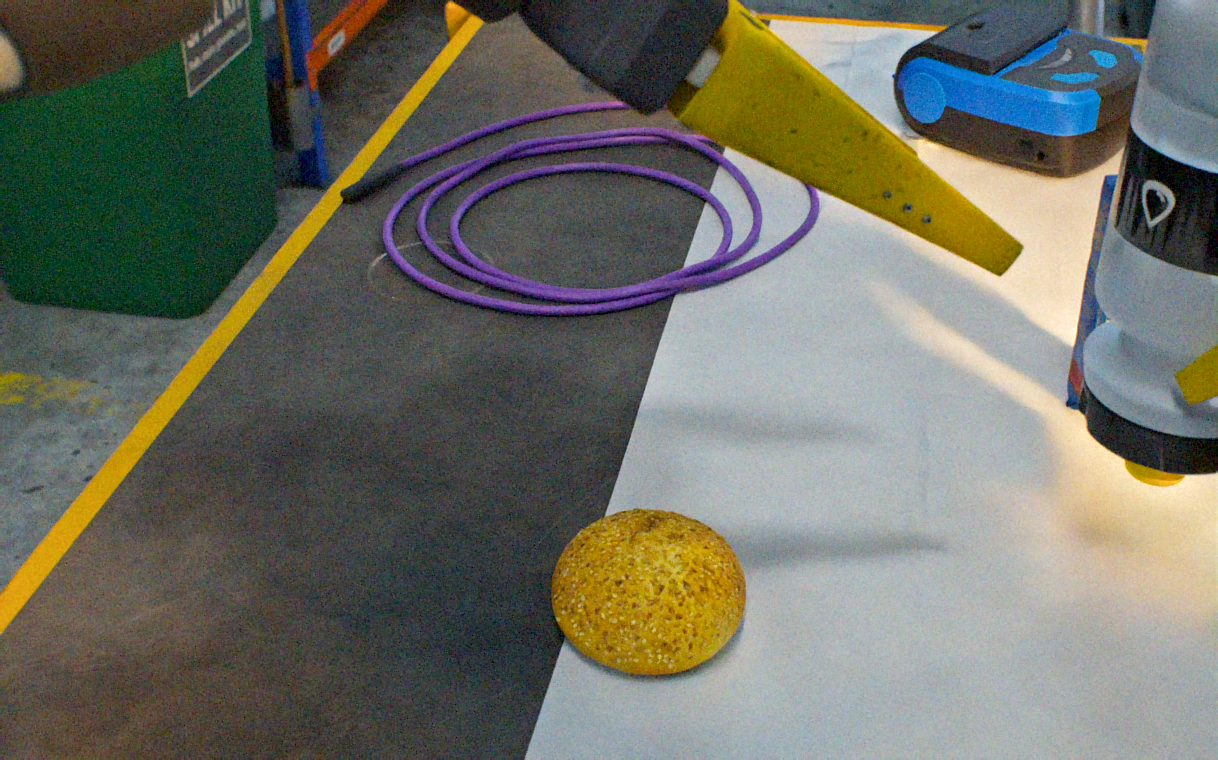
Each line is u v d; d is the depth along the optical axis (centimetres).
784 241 80.6
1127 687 53.6
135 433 66.9
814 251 80.8
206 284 245.7
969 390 69.4
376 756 51.0
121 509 62.3
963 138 89.9
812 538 60.4
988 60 87.7
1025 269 79.0
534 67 103.1
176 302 243.3
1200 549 60.1
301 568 59.2
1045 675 54.0
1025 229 82.7
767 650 55.0
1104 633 56.0
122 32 24.9
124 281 242.7
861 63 103.4
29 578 58.7
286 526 61.4
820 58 104.3
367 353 72.4
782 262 79.7
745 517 61.6
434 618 56.8
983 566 59.0
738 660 54.7
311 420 67.7
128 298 244.6
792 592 57.6
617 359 72.0
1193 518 61.7
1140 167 50.2
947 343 72.9
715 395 69.2
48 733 51.9
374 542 60.5
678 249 81.3
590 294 76.1
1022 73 87.9
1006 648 55.2
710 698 53.1
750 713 52.5
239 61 246.2
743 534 60.7
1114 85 86.8
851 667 54.3
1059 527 61.0
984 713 52.5
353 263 79.9
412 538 60.7
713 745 51.3
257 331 74.1
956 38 90.6
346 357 72.1
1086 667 54.5
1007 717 52.3
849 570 58.8
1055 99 85.3
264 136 260.6
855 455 65.2
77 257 241.7
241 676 54.2
